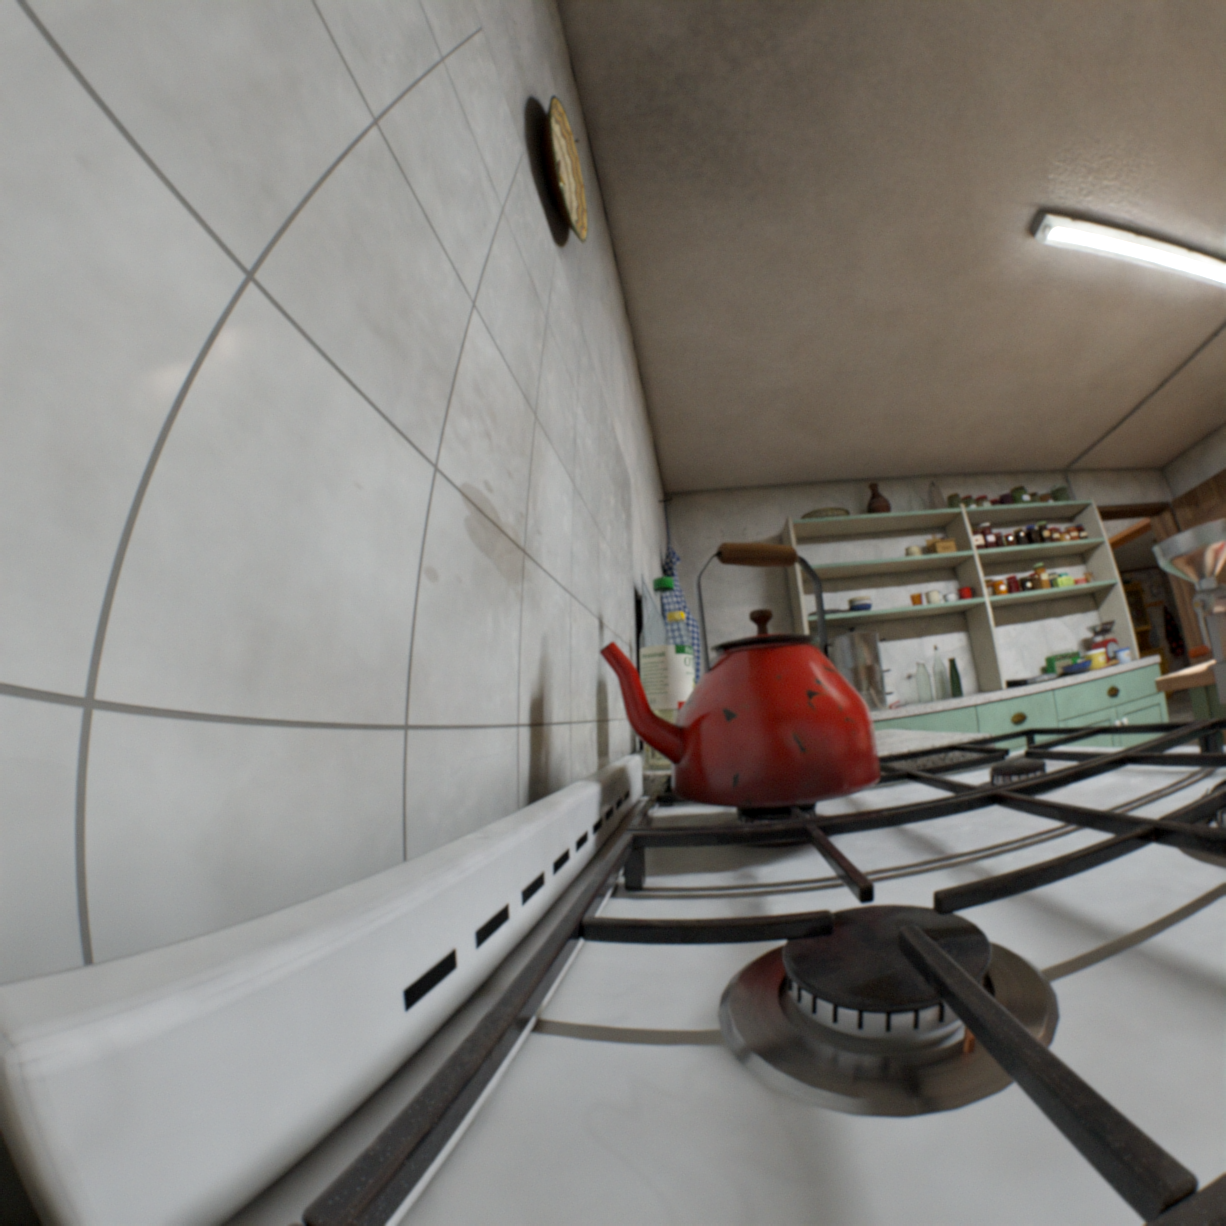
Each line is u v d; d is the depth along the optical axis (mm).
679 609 1978
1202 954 58
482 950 127
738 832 251
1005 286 1270
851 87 754
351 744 164
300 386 149
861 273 1319
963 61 622
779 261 1302
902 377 1815
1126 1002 60
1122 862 141
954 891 119
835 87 761
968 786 264
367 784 169
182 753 90
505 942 144
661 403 2024
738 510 2774
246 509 125
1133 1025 51
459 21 233
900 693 2264
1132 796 216
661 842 254
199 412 104
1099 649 1950
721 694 364
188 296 94
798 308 1491
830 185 1030
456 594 272
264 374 130
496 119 332
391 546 210
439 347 261
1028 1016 74
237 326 116
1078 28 432
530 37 442
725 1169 52
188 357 98
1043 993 81
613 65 741
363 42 141
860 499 2690
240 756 110
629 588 1009
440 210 251
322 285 156
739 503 2787
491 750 293
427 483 247
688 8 613
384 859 167
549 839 211
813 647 394
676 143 940
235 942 54
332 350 167
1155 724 268
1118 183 771
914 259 1236
